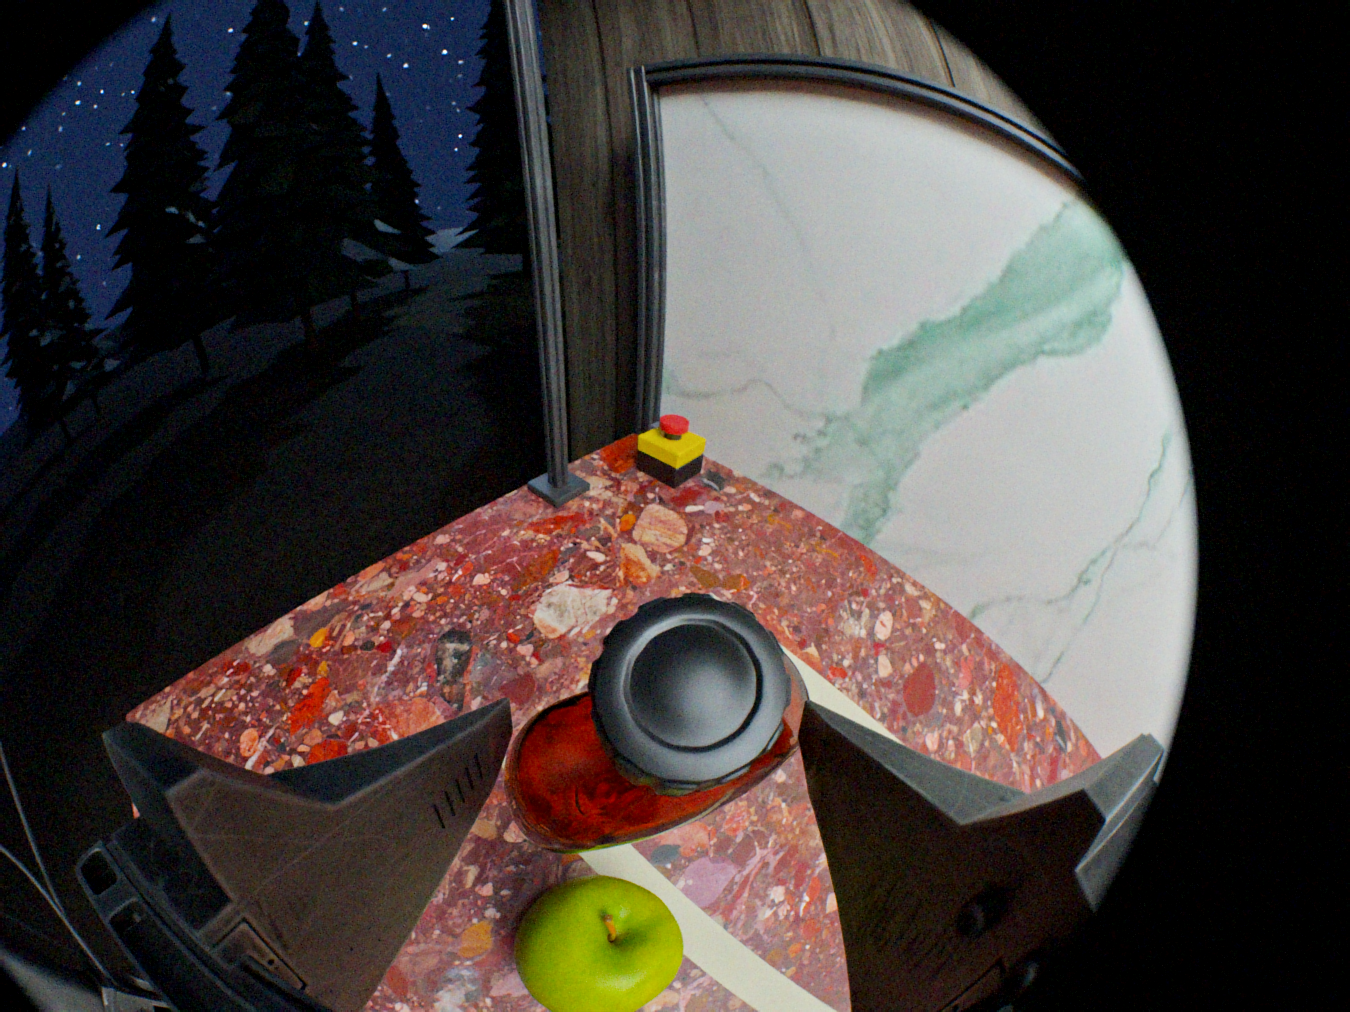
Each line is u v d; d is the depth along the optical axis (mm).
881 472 369
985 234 121
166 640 1575
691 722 53
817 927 161
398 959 183
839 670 314
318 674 365
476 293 8228
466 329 5246
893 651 314
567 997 116
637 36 266
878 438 355
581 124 471
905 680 288
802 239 303
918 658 300
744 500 507
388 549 1927
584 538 477
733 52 209
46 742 1013
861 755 51
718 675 55
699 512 496
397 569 465
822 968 134
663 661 59
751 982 145
